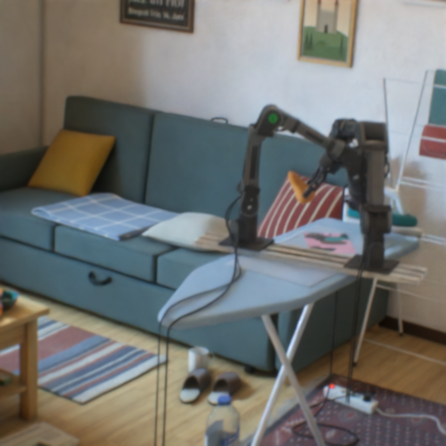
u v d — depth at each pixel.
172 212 5.192
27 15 5.825
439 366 4.597
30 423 3.861
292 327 4.203
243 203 3.130
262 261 3.106
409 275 3.030
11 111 5.868
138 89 5.620
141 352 4.528
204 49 5.318
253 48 5.146
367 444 3.851
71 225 4.845
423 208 4.782
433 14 4.573
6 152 5.898
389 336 4.901
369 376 4.449
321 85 4.966
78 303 4.873
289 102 5.087
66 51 5.869
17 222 4.998
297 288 2.897
